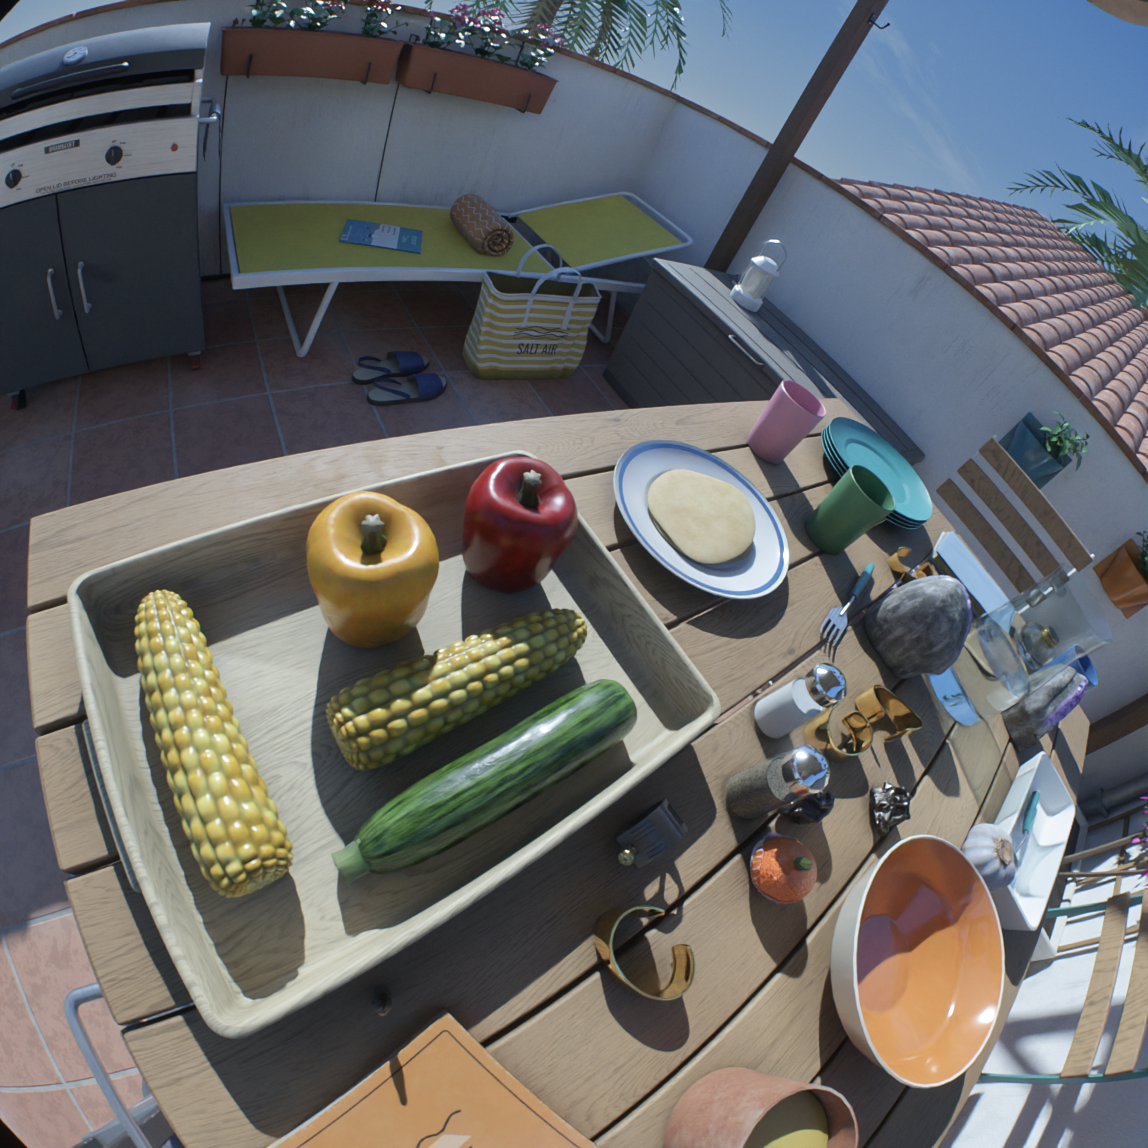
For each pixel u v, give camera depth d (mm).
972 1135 563
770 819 380
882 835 382
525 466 355
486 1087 196
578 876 296
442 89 1331
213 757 210
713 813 355
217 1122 136
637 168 2178
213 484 346
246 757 229
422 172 1705
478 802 258
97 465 995
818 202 1644
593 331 2278
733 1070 237
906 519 692
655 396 1873
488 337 1627
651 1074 233
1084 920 924
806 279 1797
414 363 1611
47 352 871
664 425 627
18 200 547
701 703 368
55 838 179
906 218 2881
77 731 216
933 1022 278
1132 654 1193
